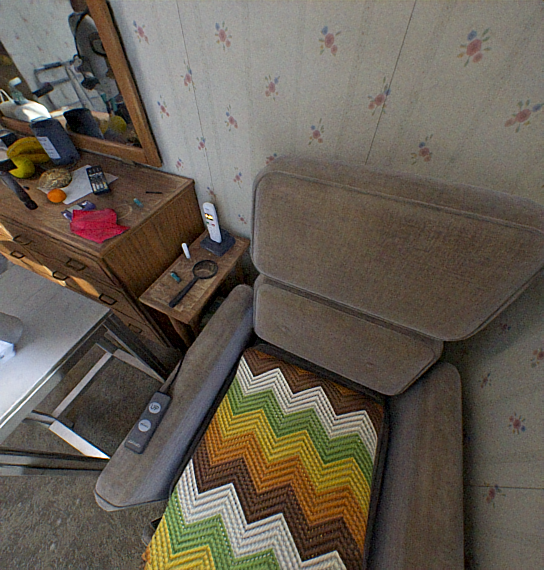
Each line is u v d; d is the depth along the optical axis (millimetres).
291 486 583
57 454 675
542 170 501
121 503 521
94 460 798
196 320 893
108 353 1201
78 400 1199
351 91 548
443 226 375
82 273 944
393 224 398
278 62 571
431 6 419
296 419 670
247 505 568
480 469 577
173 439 618
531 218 345
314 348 706
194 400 658
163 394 609
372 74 513
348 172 423
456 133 519
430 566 438
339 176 425
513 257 353
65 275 1075
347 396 683
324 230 453
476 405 667
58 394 1218
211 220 879
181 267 923
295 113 631
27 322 628
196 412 695
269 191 464
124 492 522
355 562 513
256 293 711
